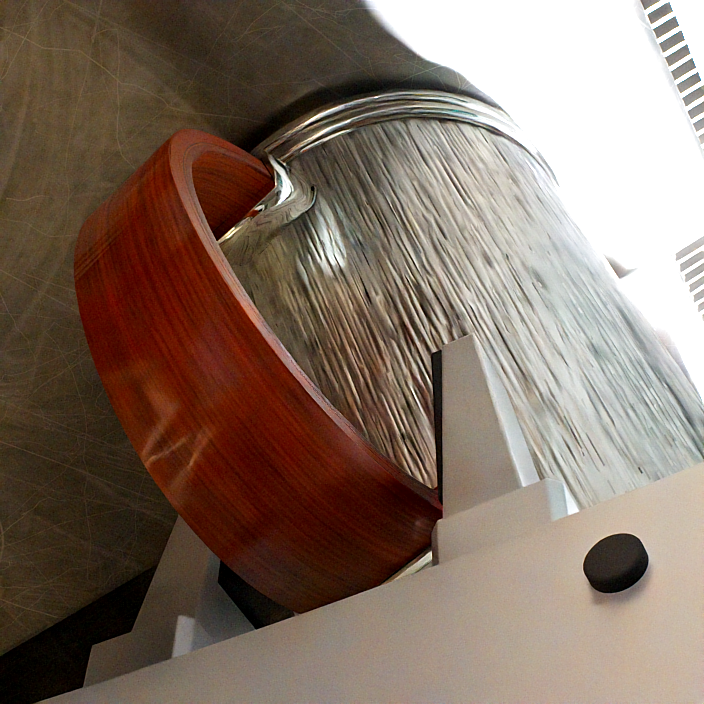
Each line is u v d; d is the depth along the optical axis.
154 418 0.169
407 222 0.237
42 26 0.240
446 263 0.228
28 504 0.321
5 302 0.280
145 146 0.265
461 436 0.166
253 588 0.176
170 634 0.157
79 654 0.378
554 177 0.284
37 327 0.287
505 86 0.280
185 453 0.167
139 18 0.246
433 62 0.271
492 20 0.268
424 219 0.237
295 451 0.164
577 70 0.283
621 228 0.317
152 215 0.180
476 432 0.165
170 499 0.168
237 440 0.165
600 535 0.122
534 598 0.120
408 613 0.127
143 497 0.331
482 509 0.147
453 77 0.275
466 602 0.124
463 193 0.243
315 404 0.162
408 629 0.125
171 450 0.168
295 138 0.262
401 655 0.122
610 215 0.313
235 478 0.166
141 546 0.343
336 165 0.255
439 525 0.148
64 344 0.292
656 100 0.294
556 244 0.238
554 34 0.275
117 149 0.263
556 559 0.122
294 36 0.258
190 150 0.200
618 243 0.320
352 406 0.216
